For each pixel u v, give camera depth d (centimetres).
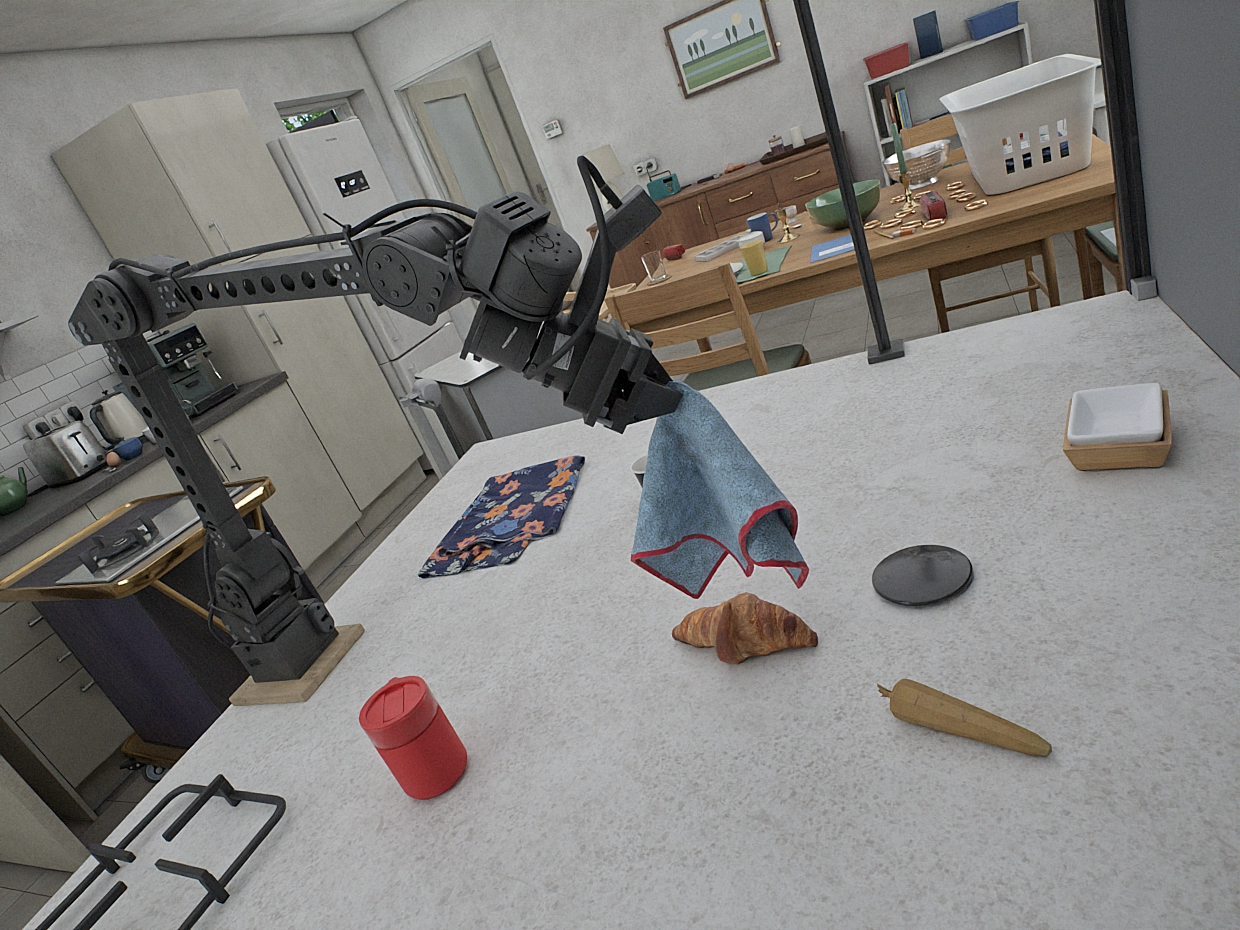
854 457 105.0
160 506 236.7
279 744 94.4
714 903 55.2
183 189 313.7
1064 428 92.4
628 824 64.3
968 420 102.5
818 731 65.6
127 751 241.0
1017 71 248.3
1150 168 105.2
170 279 73.5
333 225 372.7
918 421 107.3
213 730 103.3
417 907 64.6
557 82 491.0
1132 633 62.4
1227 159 79.0
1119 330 109.1
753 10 435.1
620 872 60.4
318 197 366.8
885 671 68.8
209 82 405.5
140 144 306.9
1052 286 278.5
